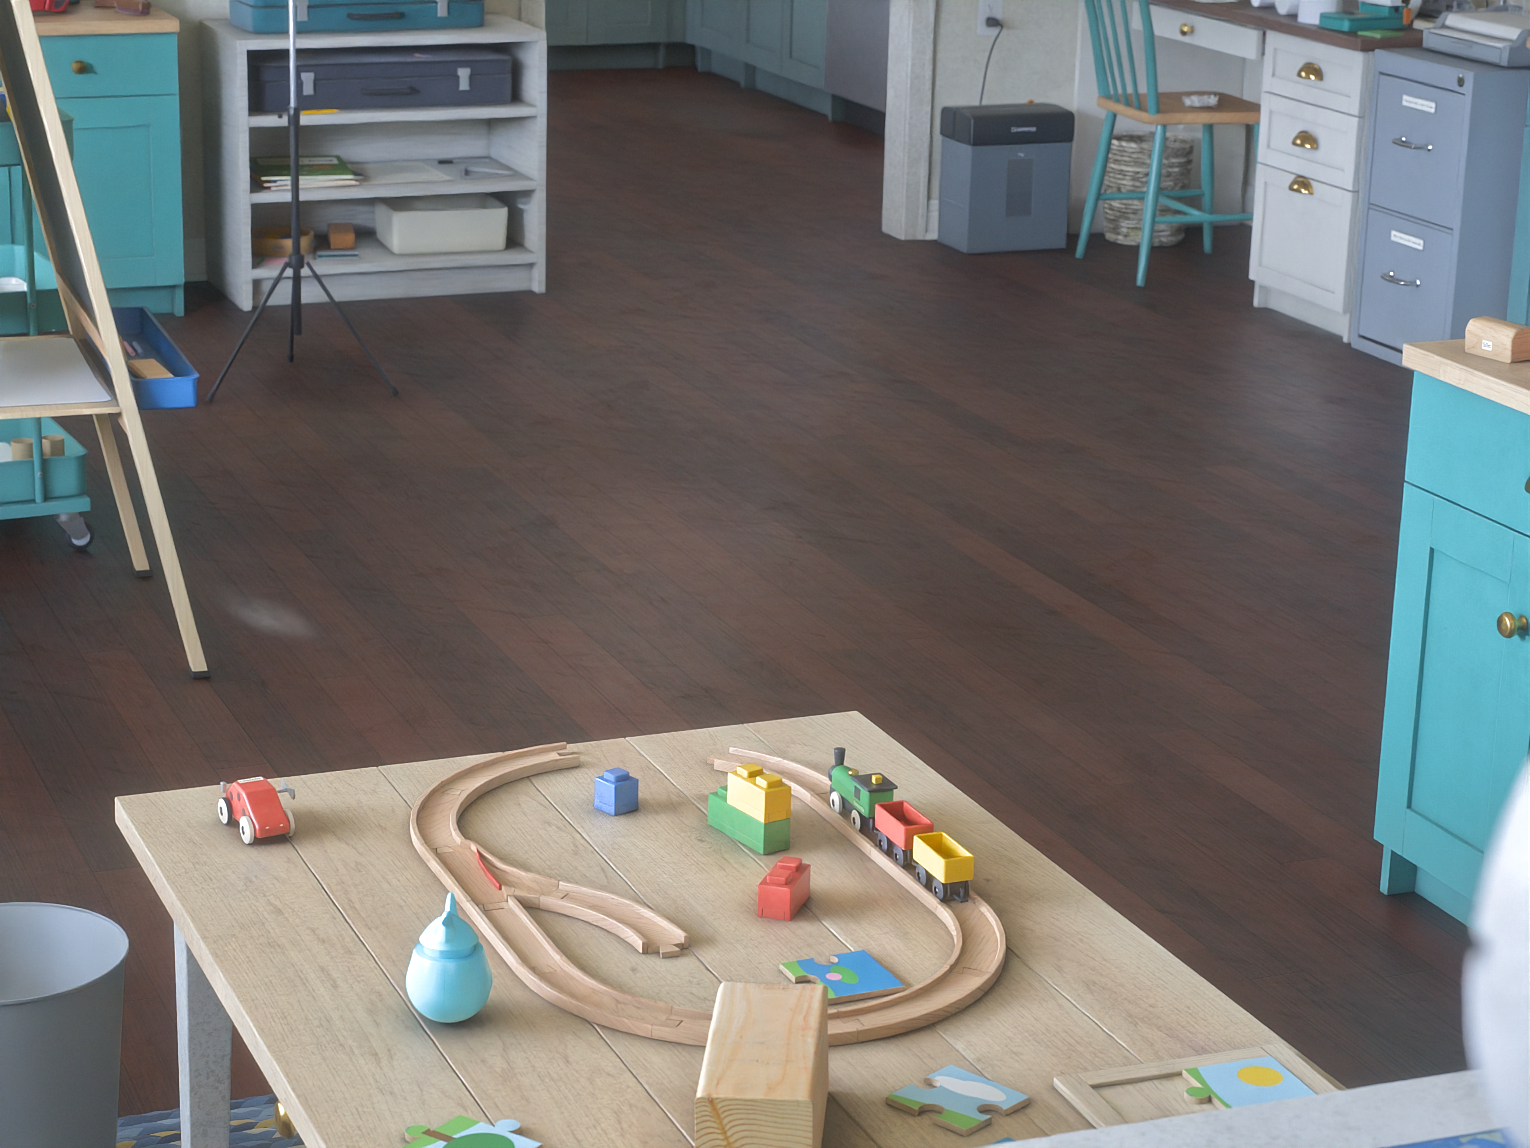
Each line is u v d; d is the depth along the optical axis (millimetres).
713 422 6830
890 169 8886
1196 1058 2587
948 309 7994
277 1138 3603
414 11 7844
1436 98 7274
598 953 2780
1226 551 5980
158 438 6588
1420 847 4260
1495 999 595
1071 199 8978
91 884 4310
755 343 7573
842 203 9384
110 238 7579
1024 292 8217
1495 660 4076
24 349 5365
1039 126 8664
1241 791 4758
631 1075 2551
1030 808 4669
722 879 2948
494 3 8231
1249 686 5227
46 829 4497
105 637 5328
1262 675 5283
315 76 7756
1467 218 7237
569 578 5714
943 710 5076
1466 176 7204
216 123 7866
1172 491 6382
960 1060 2592
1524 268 7239
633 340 7572
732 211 9217
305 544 5878
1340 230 7683
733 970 2752
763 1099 2316
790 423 6838
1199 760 4883
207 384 7048
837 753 3104
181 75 7972
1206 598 5691
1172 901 4344
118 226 7578
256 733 4897
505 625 5443
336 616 5468
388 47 8056
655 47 12032
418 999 2610
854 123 10828
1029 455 6627
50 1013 3257
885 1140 2453
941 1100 2508
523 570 5754
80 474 5774
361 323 7677
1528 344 4065
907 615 5552
